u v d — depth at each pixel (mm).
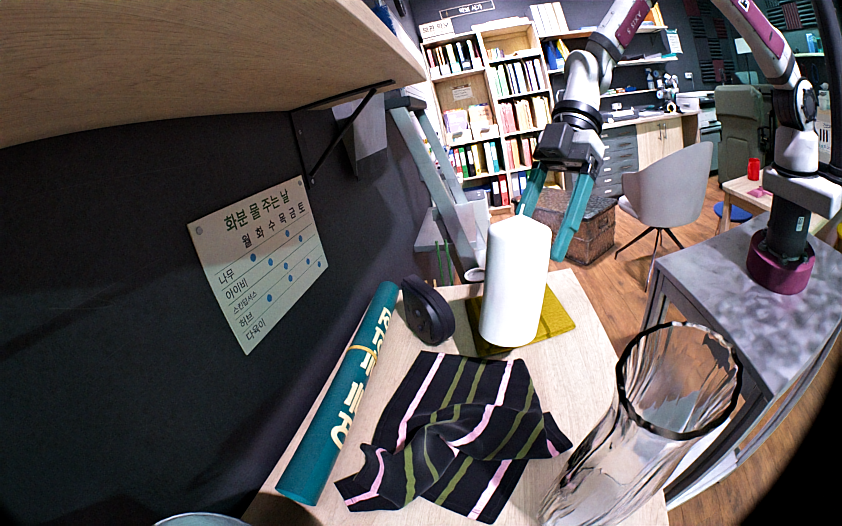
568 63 317
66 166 122
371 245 637
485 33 2549
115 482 66
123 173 171
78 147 133
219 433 181
